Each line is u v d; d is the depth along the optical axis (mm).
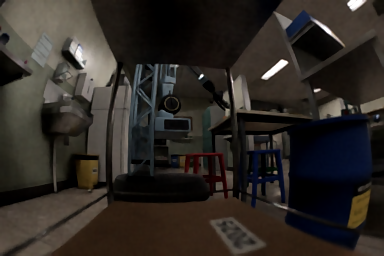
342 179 207
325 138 264
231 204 336
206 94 5897
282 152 6567
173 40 392
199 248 156
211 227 219
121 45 384
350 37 1509
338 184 215
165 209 314
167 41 395
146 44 399
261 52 3060
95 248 123
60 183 1080
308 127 309
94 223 192
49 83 904
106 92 1910
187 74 4333
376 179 221
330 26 1562
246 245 150
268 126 1467
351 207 174
